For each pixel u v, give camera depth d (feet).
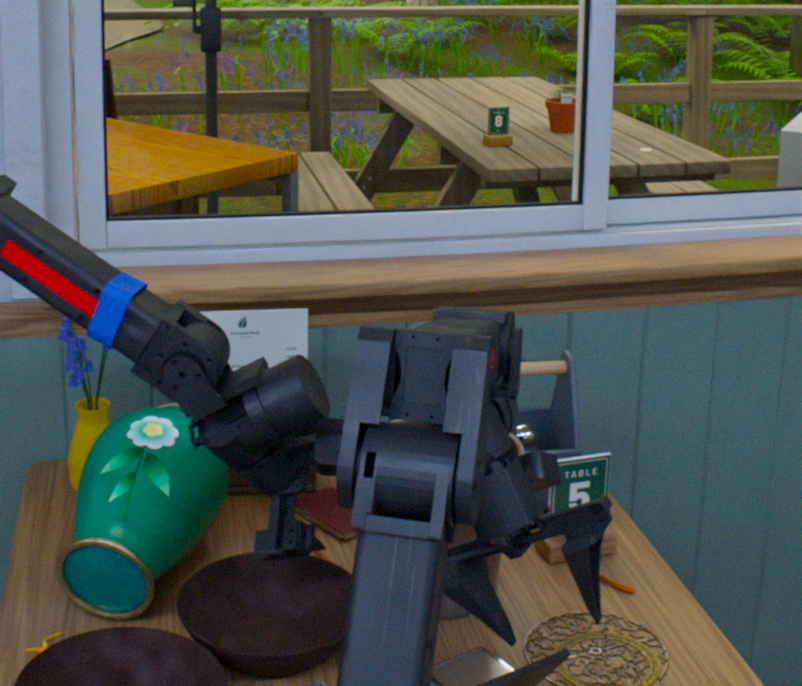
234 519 4.339
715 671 3.355
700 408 5.365
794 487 5.508
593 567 3.055
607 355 5.253
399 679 2.195
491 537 3.069
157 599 3.792
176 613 3.712
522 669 3.046
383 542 2.305
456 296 5.102
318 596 3.703
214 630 3.578
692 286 5.260
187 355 3.346
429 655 2.255
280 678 3.375
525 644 3.525
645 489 5.385
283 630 3.615
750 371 5.376
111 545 3.552
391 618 2.244
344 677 2.222
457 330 2.723
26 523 4.271
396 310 5.072
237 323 4.522
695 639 3.523
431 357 2.483
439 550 2.293
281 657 3.236
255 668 3.278
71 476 4.473
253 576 3.768
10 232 3.387
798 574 5.588
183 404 3.354
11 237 3.389
